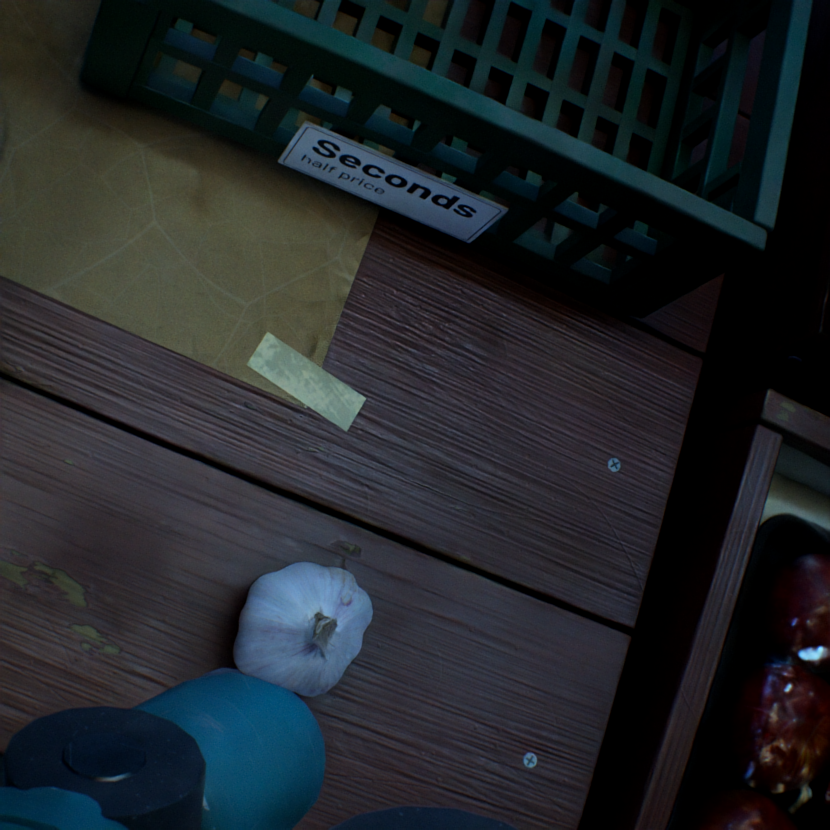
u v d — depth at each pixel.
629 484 0.677
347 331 0.644
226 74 0.581
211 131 0.643
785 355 0.696
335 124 0.597
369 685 0.608
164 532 0.592
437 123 0.567
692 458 0.715
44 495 0.577
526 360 0.673
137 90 0.614
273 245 0.640
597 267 0.670
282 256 0.641
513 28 0.717
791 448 0.684
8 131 0.608
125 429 0.604
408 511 0.634
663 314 0.708
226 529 0.602
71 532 0.578
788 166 0.763
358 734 0.601
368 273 0.654
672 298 0.659
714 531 0.658
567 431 0.672
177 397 0.608
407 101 0.558
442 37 0.684
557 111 0.698
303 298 0.640
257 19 0.531
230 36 0.546
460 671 0.625
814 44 0.792
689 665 0.631
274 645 0.558
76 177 0.614
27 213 0.602
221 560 0.598
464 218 0.639
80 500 0.582
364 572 0.620
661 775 0.618
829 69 0.760
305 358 0.633
